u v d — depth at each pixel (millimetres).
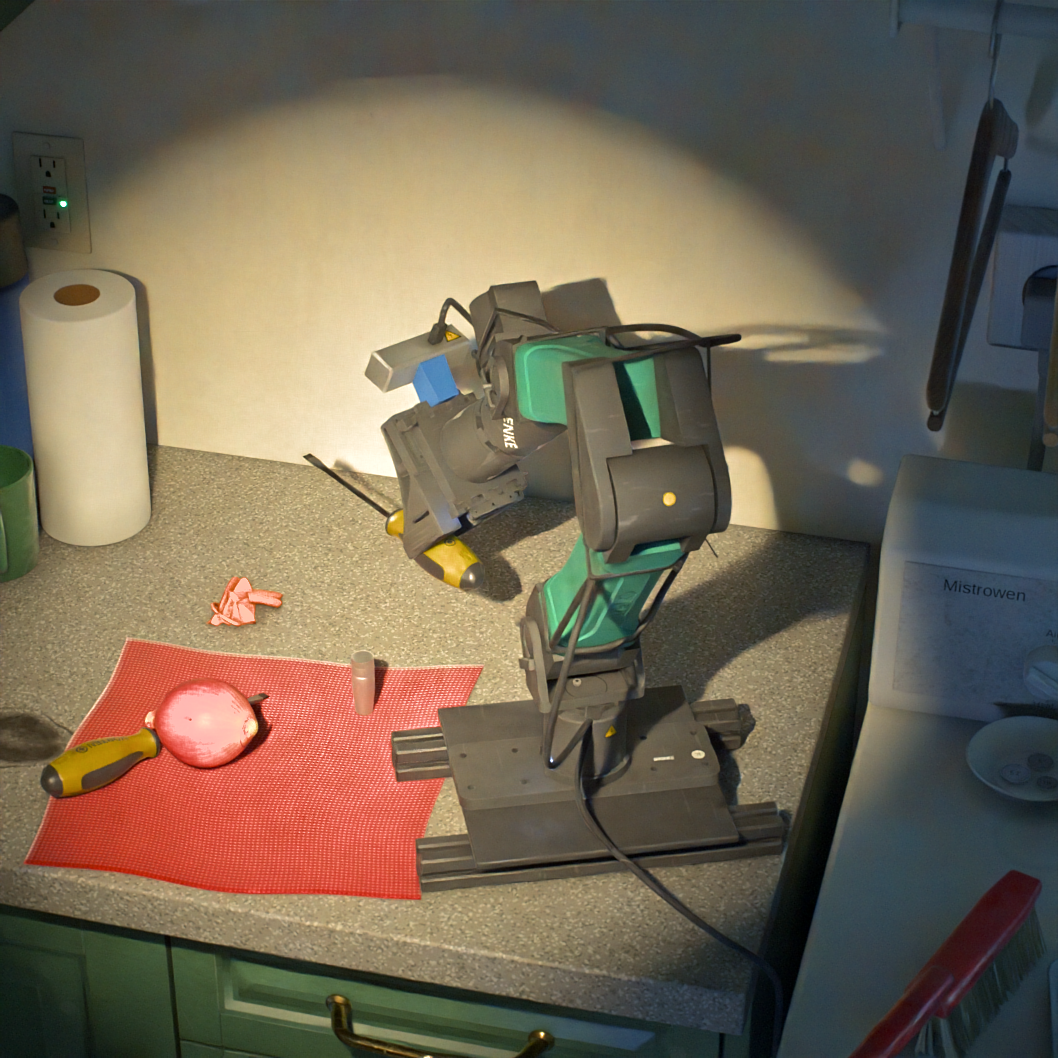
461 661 2286
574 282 2388
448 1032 2090
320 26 2320
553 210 2357
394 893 2029
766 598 2370
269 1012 2124
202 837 2083
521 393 1988
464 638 2315
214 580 2386
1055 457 2361
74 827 2090
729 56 2244
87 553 2420
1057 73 2180
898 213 2279
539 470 2497
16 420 2493
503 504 2175
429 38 2301
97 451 2379
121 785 2136
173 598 2361
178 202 2444
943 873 2046
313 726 2206
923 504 2162
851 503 2435
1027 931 1946
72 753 2107
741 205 2311
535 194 2353
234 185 2421
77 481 2393
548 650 1992
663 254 2353
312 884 2036
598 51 2270
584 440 1789
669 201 2326
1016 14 1862
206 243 2459
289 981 2100
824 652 2301
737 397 2408
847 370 2367
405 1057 2043
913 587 2160
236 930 2025
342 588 2377
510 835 2031
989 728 2164
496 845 2021
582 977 1965
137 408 2394
